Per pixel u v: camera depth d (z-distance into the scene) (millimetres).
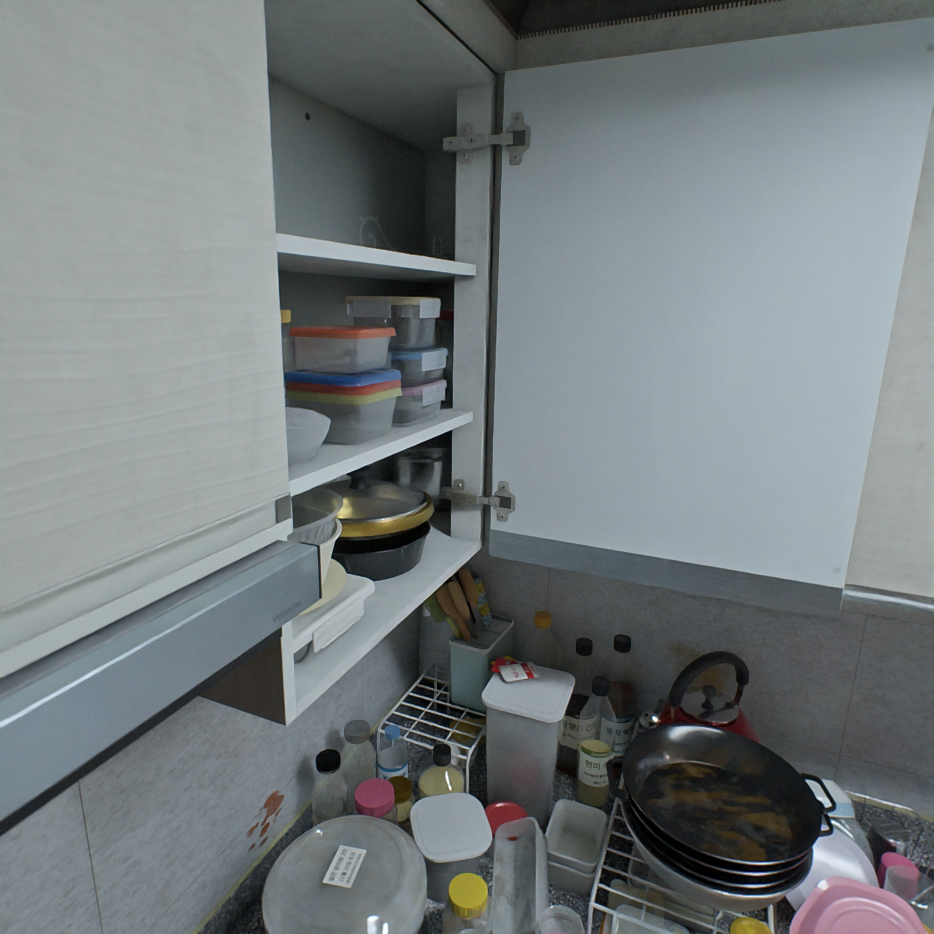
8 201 302
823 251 744
